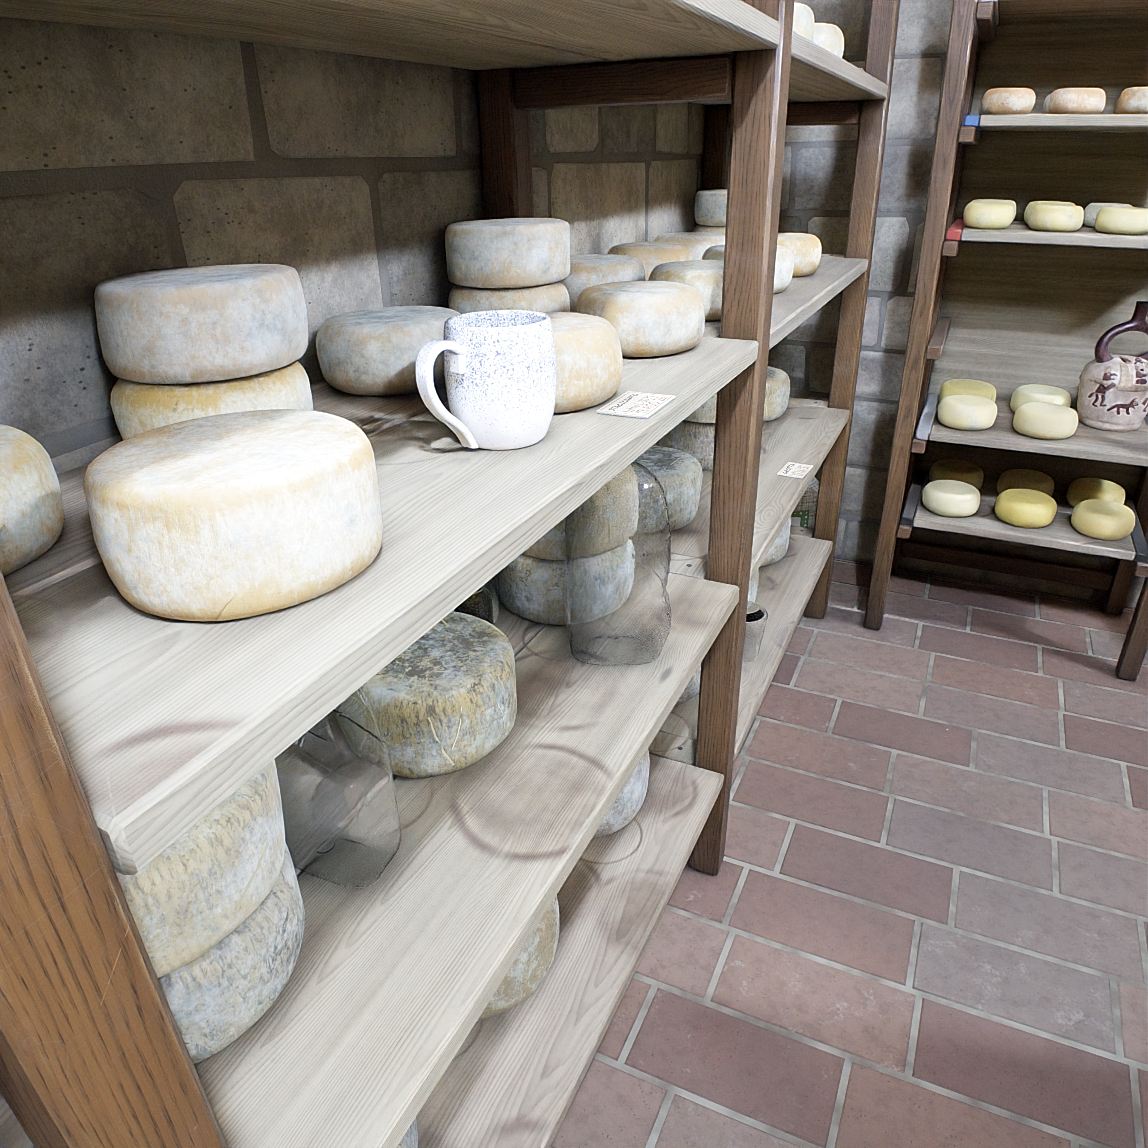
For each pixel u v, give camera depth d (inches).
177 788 12.19
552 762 32.72
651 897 43.17
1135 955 49.20
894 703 73.37
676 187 68.59
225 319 22.28
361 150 34.66
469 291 38.24
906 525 79.18
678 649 39.97
